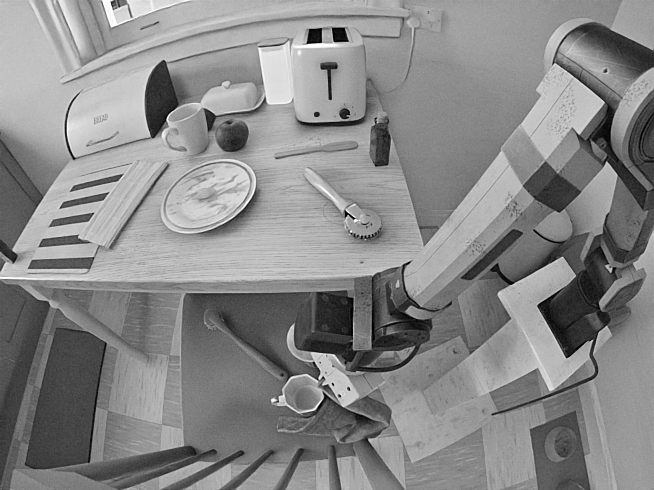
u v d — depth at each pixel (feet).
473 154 3.602
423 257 0.817
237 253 1.469
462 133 3.345
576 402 2.802
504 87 2.765
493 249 0.605
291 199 1.681
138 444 2.682
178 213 1.607
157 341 3.592
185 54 2.342
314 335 0.997
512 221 0.531
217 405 1.834
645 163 0.305
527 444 2.611
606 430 2.213
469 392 2.066
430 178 3.956
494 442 2.709
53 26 1.636
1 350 2.416
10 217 2.821
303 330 1.059
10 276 1.379
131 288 1.431
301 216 1.603
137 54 2.205
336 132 2.082
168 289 1.435
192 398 1.851
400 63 2.653
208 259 1.451
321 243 1.494
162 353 3.491
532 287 1.323
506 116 3.085
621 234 0.621
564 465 2.313
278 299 2.352
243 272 1.403
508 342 1.494
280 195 1.703
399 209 1.618
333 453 1.426
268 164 1.881
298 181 1.770
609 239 0.700
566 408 2.785
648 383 1.782
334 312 1.035
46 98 2.280
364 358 1.152
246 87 2.251
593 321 0.953
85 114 2.019
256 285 1.406
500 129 3.250
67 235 1.587
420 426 2.917
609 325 2.145
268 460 1.611
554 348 1.117
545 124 0.426
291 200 1.676
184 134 1.805
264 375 1.985
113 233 1.530
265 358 2.003
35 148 2.797
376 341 0.941
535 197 0.472
